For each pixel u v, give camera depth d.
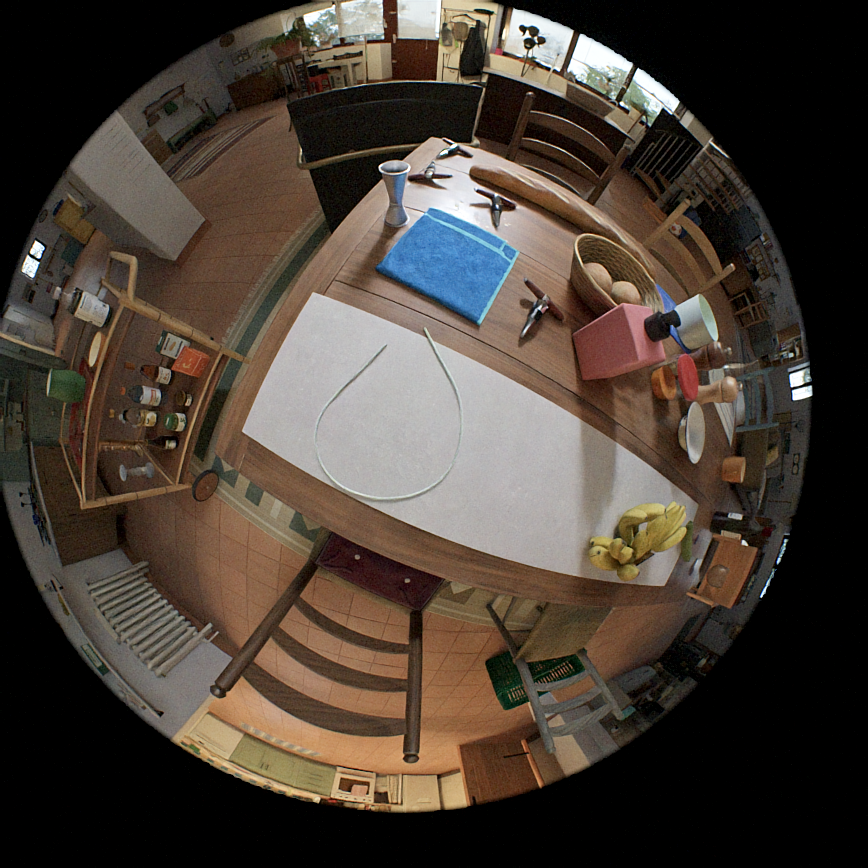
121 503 1.011
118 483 1.029
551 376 0.331
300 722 0.760
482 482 0.314
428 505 0.311
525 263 0.353
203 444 1.063
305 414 0.326
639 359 0.205
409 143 0.588
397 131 0.526
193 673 0.456
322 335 0.338
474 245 0.347
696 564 0.262
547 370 0.332
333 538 0.565
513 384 0.328
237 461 0.321
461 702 0.839
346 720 0.175
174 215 0.879
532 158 1.319
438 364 0.332
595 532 0.300
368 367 0.332
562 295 0.346
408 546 0.306
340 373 0.331
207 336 1.073
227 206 1.270
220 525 1.017
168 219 0.854
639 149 0.925
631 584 0.280
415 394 0.327
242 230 1.223
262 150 1.382
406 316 0.342
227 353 0.851
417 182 0.377
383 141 0.564
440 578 0.547
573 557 0.296
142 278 1.228
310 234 1.193
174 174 1.491
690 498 0.294
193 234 1.141
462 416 0.320
